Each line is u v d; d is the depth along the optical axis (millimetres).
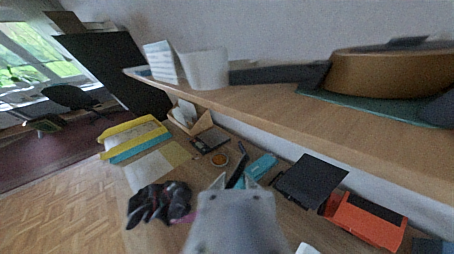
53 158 1682
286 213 369
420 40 108
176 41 516
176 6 389
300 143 109
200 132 762
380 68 108
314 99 145
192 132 716
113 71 878
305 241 315
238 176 204
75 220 995
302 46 239
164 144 706
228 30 322
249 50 319
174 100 1194
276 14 233
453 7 130
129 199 424
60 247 860
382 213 286
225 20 310
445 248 241
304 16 210
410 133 87
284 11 223
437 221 282
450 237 286
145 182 512
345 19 183
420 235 301
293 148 458
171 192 436
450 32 139
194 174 518
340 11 181
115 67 872
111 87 922
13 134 2469
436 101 86
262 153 569
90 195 1164
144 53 887
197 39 423
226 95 189
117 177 551
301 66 146
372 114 109
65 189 1252
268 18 246
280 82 165
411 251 282
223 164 522
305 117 117
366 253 287
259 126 135
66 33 696
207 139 653
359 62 115
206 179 492
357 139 88
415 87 107
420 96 114
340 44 203
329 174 335
